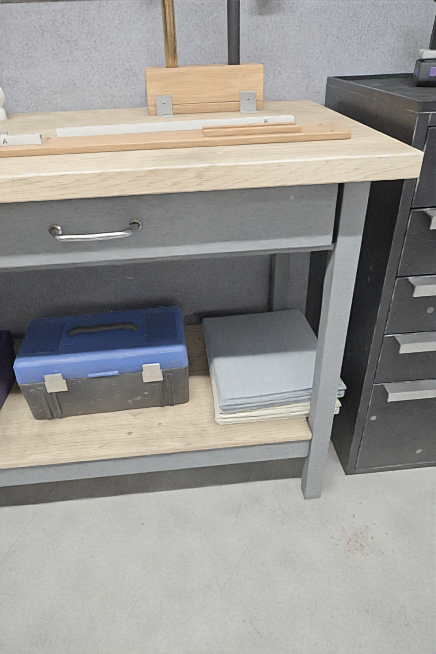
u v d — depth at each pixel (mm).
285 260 1306
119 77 1093
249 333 1228
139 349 1037
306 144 711
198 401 1146
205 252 759
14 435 1068
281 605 964
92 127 828
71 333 1081
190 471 1265
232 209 722
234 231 743
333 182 657
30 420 1108
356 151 660
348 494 1187
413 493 1184
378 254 917
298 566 1033
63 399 1075
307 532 1101
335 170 647
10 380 1204
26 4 998
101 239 683
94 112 1080
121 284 1402
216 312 1492
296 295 1486
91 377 1047
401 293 920
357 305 1051
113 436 1055
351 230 764
